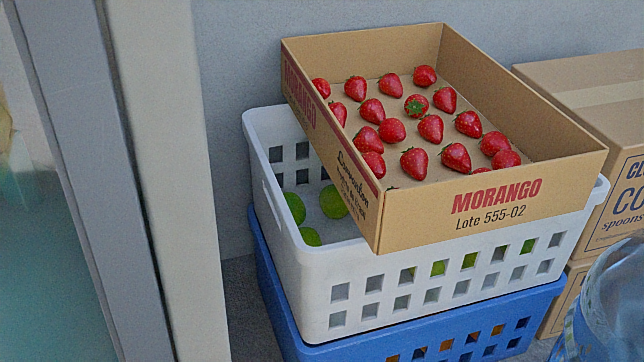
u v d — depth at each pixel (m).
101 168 0.278
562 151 0.635
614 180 0.708
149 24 0.258
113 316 0.342
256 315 0.910
